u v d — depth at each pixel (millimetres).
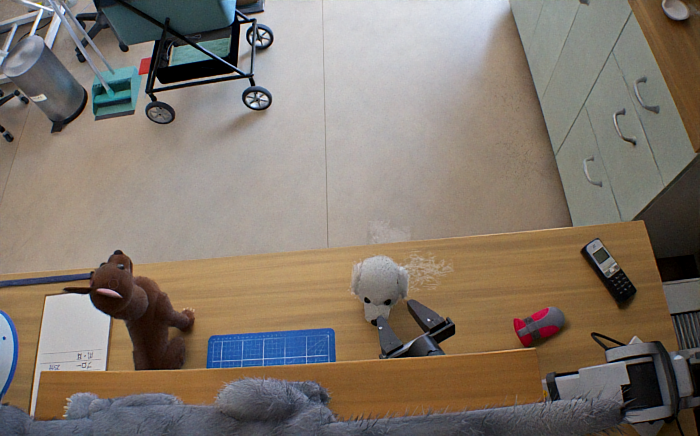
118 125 2220
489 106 1985
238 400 447
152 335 863
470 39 2156
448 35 2183
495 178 1839
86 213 2027
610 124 1293
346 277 993
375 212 1844
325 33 2289
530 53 1916
